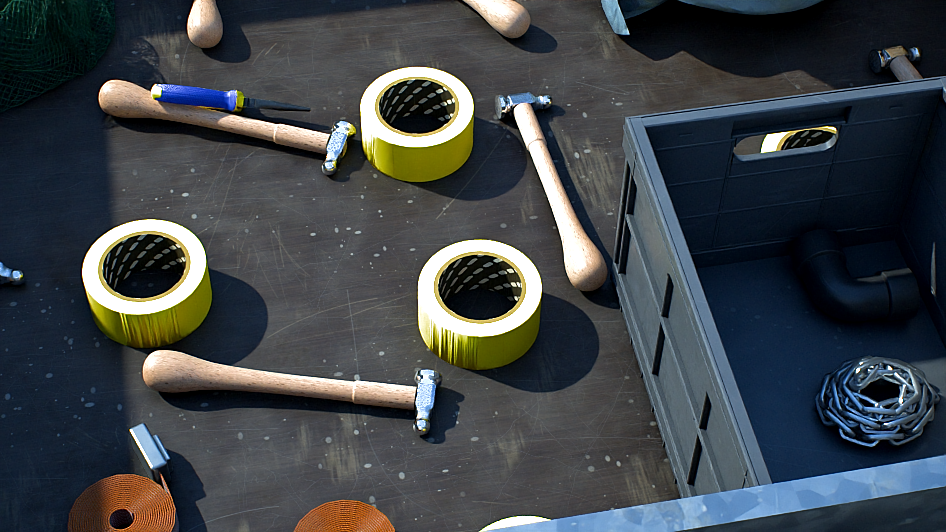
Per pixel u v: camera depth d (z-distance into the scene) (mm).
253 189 1676
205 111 1709
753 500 1046
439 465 1471
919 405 1472
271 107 1715
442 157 1666
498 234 1643
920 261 1582
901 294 1537
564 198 1640
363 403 1499
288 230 1642
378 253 1625
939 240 1532
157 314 1513
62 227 1640
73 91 1760
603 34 1828
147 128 1727
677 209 1534
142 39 1812
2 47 1691
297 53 1802
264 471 1465
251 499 1446
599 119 1745
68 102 1750
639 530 1031
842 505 1047
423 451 1480
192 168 1692
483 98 1762
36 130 1723
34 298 1583
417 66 1792
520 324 1508
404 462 1473
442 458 1476
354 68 1788
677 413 1442
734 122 1470
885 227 1617
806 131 1671
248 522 1432
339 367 1537
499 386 1526
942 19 1853
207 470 1464
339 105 1753
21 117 1735
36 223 1643
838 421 1472
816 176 1537
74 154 1702
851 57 1811
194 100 1697
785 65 1802
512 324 1508
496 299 1591
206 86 1768
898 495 1052
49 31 1767
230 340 1555
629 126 1434
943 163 1500
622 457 1480
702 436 1351
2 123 1729
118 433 1487
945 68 1803
